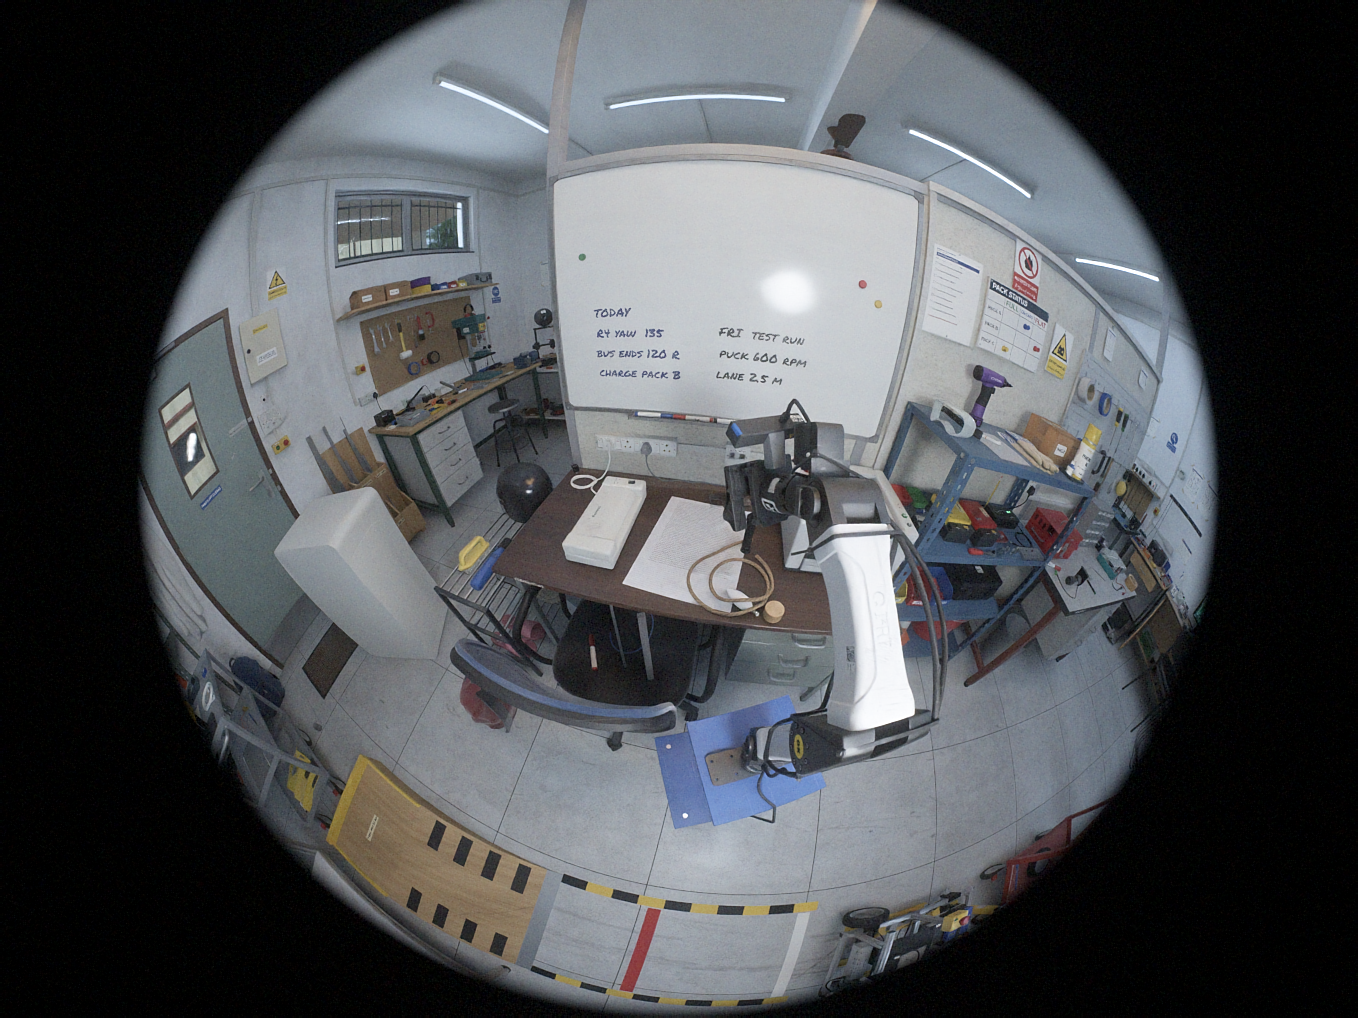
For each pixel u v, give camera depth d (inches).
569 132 51.14
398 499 69.48
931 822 18.57
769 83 27.50
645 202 25.97
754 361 35.48
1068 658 30.87
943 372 30.06
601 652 36.26
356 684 34.14
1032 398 26.38
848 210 22.11
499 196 77.84
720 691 46.55
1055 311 17.55
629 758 36.33
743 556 35.19
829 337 31.64
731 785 16.12
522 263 107.13
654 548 36.08
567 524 39.05
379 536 36.41
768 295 30.46
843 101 22.15
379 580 34.17
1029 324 20.70
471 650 18.06
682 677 34.12
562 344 38.43
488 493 92.12
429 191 49.22
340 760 18.92
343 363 47.46
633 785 32.56
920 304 25.86
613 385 40.90
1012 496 35.47
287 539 23.65
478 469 85.91
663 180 24.02
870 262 25.09
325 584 27.89
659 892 17.20
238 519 20.99
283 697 20.30
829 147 43.19
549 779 31.62
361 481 56.15
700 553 35.55
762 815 27.89
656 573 32.99
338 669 34.54
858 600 8.60
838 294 28.41
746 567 33.80
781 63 19.08
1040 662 34.85
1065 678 27.18
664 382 39.38
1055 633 30.37
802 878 17.27
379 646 39.20
